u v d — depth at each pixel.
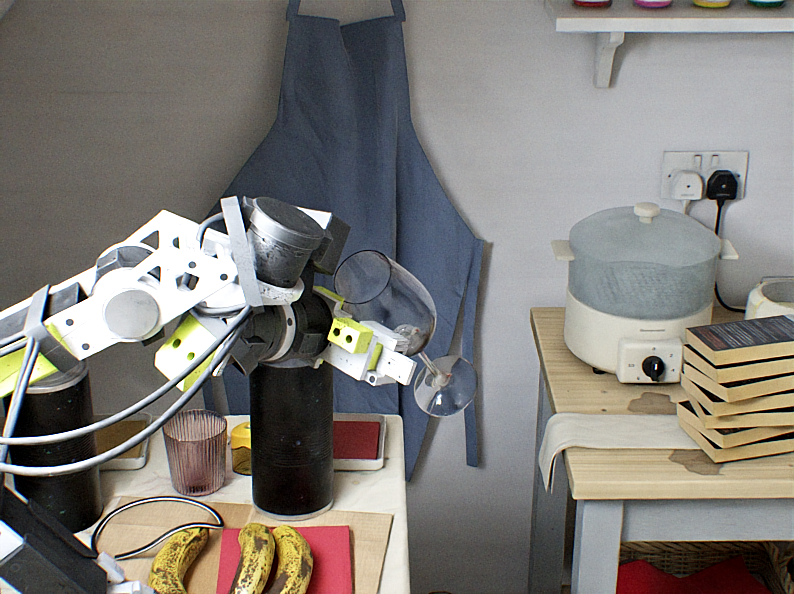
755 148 2.323
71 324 1.039
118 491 1.691
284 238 1.041
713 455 1.935
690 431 1.994
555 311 2.396
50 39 2.218
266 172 2.270
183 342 1.070
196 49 2.230
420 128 2.296
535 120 2.294
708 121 2.300
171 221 1.086
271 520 1.627
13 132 2.284
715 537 1.982
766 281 2.258
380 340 1.156
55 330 1.036
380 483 1.711
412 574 2.686
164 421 0.965
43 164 2.309
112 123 2.281
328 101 2.202
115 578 1.211
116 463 1.726
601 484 1.900
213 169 2.319
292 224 1.052
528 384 2.509
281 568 1.466
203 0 2.196
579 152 2.319
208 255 1.104
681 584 2.380
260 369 1.566
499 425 2.545
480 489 2.605
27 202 2.338
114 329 1.037
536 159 2.323
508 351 2.479
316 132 2.241
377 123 2.231
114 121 2.280
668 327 2.112
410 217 2.322
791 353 1.916
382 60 2.188
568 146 2.314
